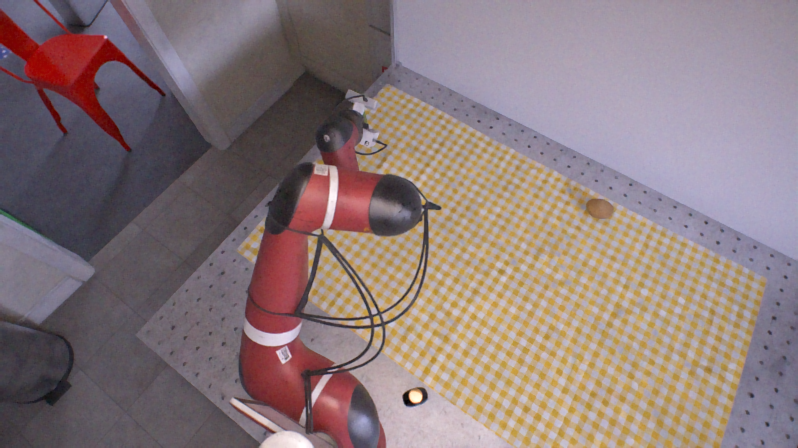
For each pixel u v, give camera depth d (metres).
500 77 1.404
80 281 1.983
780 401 1.098
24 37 2.048
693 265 1.268
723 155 1.152
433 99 1.571
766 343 1.165
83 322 1.910
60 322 1.910
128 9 1.545
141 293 1.970
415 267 1.271
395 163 1.441
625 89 1.172
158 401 1.759
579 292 1.233
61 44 2.104
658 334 1.177
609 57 1.128
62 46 2.098
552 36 1.178
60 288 1.901
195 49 1.871
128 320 1.913
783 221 1.198
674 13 0.956
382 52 1.874
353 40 1.993
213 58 1.978
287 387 0.765
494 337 1.176
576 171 1.424
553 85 1.304
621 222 1.335
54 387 1.750
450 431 1.072
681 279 1.249
